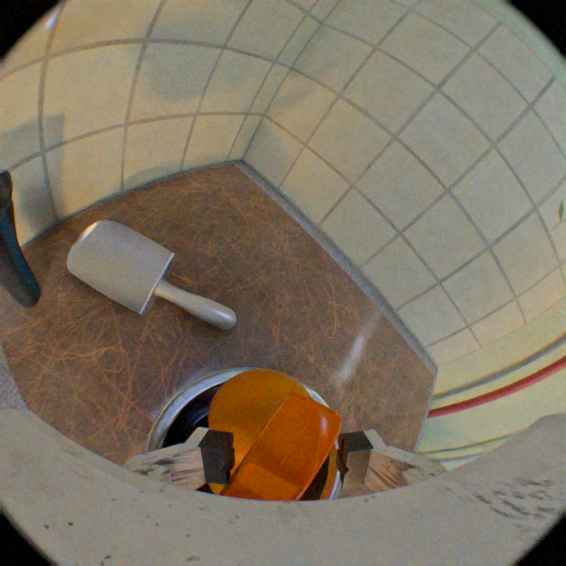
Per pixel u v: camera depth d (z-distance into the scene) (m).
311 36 0.224
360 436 0.073
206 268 0.279
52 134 0.109
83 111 0.123
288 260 0.352
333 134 0.322
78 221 0.213
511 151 0.167
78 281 0.187
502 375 0.315
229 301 0.272
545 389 0.236
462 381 0.389
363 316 0.370
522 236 0.211
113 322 0.193
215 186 0.361
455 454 0.498
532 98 0.089
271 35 0.192
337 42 0.215
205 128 0.298
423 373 0.378
